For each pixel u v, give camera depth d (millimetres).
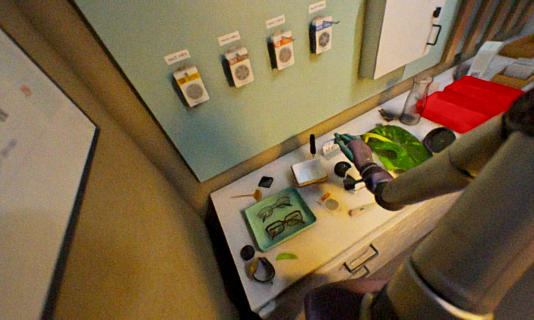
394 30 701
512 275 234
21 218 195
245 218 760
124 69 489
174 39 501
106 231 314
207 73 580
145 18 455
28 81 292
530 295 1107
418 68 1018
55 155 273
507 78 958
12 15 351
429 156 780
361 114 1055
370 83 918
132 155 543
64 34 429
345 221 680
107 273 277
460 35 982
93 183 339
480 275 242
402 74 990
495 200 230
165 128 613
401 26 706
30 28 382
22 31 356
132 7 436
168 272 429
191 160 718
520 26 1293
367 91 940
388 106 1056
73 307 214
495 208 230
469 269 247
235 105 676
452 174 317
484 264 239
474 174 306
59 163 273
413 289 291
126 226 368
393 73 952
